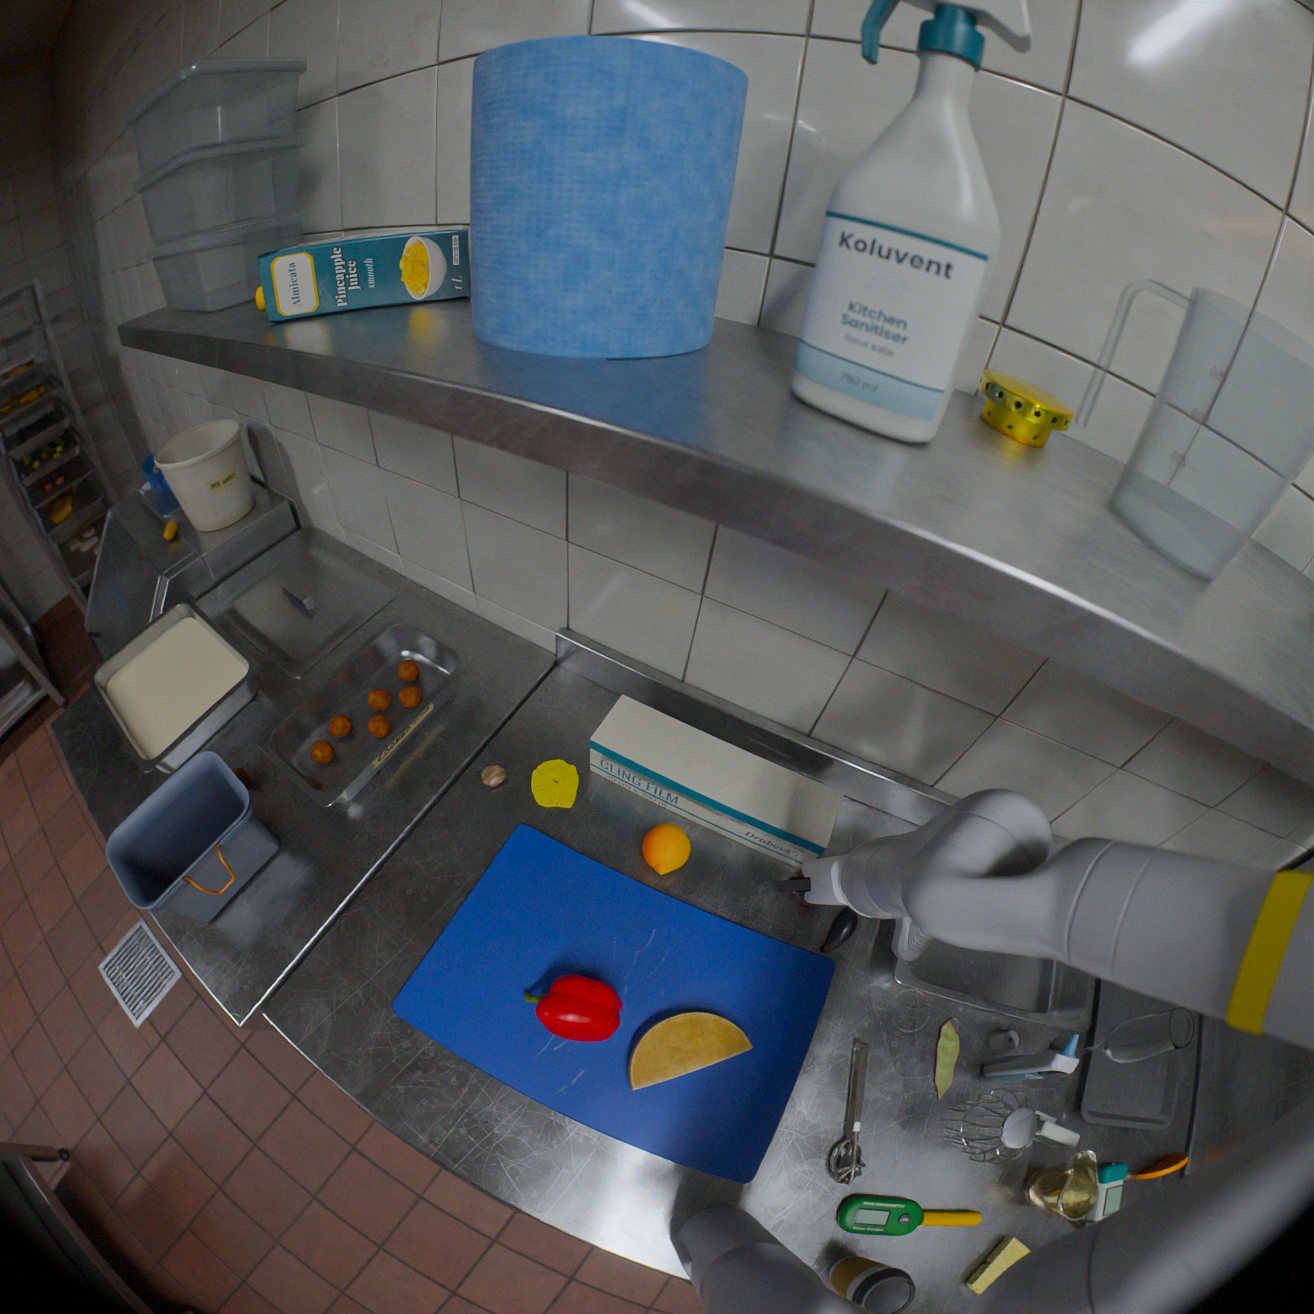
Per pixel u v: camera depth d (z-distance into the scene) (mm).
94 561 1522
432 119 419
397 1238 545
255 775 641
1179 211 204
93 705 646
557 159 232
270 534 1018
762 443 242
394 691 793
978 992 499
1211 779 425
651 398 270
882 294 224
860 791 712
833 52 260
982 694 547
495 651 885
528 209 255
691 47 296
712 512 244
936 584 210
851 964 545
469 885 588
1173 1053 353
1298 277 164
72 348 1362
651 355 325
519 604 867
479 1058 418
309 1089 796
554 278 281
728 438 242
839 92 281
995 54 206
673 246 279
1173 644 164
